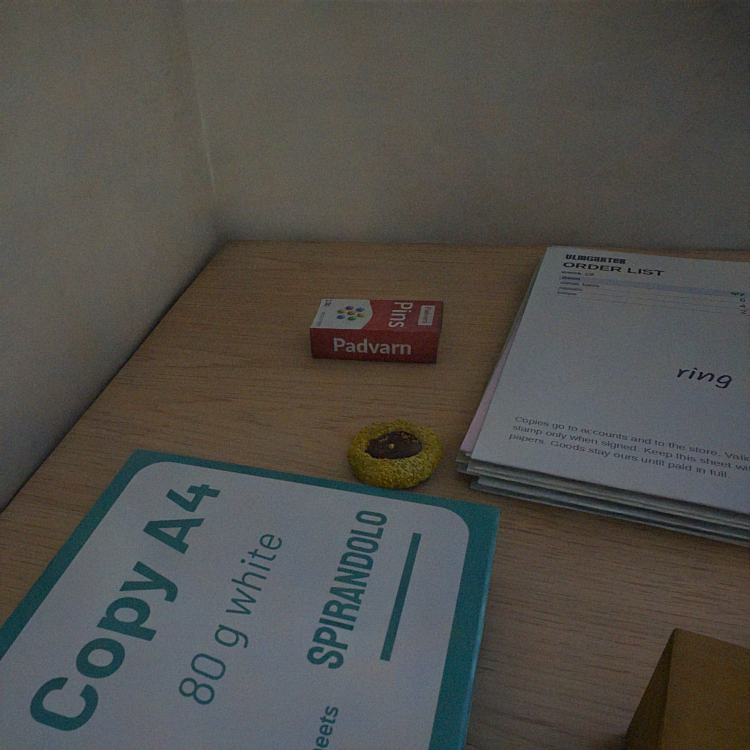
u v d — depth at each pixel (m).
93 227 0.553
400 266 0.667
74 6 0.496
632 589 0.357
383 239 0.730
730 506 0.359
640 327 0.494
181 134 0.674
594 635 0.340
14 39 0.444
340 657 0.289
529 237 0.680
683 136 0.584
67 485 0.477
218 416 0.517
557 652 0.335
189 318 0.640
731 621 0.336
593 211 0.645
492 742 0.306
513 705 0.318
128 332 0.622
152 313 0.660
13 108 0.451
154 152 0.629
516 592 0.365
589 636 0.340
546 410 0.437
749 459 0.383
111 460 0.492
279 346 0.583
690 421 0.412
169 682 0.290
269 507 0.362
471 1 0.569
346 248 0.713
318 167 0.702
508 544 0.390
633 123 0.589
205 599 0.321
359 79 0.636
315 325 0.544
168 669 0.295
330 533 0.343
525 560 0.380
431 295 0.617
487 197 0.668
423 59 0.609
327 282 0.661
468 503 0.348
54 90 0.487
